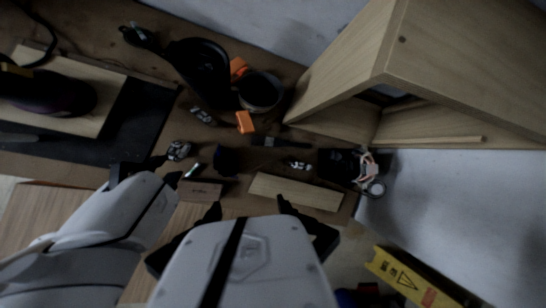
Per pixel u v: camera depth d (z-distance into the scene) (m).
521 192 0.249
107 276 0.118
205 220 0.156
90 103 0.329
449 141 0.302
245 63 0.366
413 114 0.403
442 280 1.332
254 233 0.114
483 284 0.248
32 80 0.249
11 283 0.096
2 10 0.320
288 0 0.292
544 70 0.177
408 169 0.419
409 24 0.137
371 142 0.492
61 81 0.286
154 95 0.374
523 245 0.231
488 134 0.267
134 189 0.175
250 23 0.366
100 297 0.110
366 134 0.488
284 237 0.107
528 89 0.171
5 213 0.423
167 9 0.383
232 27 0.392
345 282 1.454
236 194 0.419
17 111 0.311
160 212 0.201
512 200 0.254
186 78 0.218
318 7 0.292
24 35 0.327
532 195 0.240
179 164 0.390
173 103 0.387
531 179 0.246
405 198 0.398
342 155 0.357
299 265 0.085
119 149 0.360
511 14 0.165
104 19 0.356
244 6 0.326
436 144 0.332
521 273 0.224
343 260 1.448
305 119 0.444
